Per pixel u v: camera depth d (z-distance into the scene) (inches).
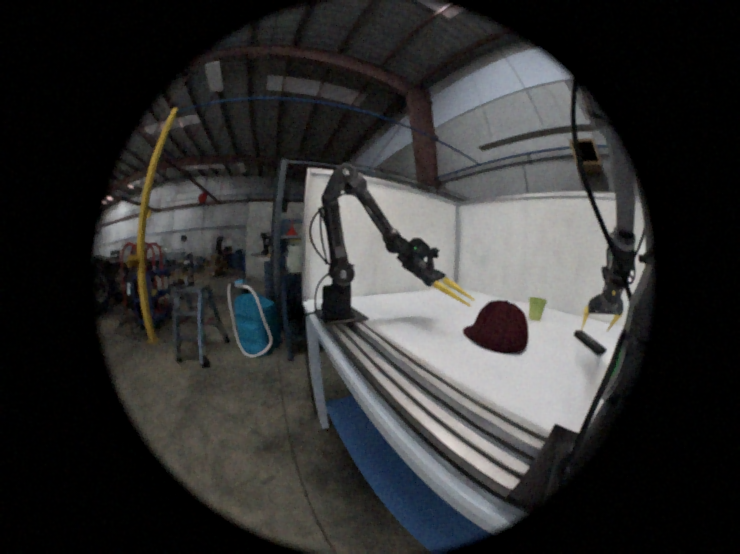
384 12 47.99
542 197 29.05
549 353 13.59
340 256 20.46
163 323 70.10
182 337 47.79
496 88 93.18
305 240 33.37
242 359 63.93
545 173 88.37
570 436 2.97
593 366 8.35
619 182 2.69
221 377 48.65
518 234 36.28
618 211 3.78
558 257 27.53
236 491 12.22
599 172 45.69
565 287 26.26
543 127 48.29
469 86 118.42
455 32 60.75
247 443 27.03
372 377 11.38
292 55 91.37
